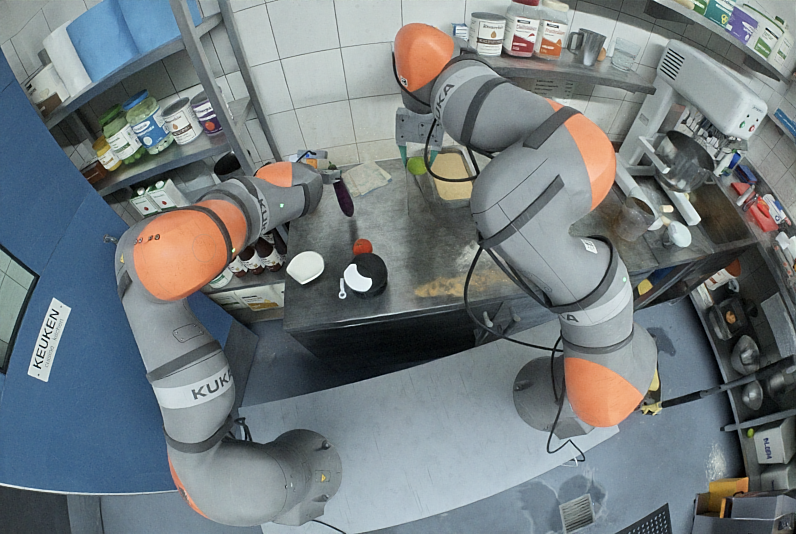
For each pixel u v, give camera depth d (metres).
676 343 1.673
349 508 0.673
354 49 0.791
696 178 0.830
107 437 0.592
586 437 0.760
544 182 0.322
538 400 0.723
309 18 0.668
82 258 0.564
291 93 0.877
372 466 0.739
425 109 0.612
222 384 0.381
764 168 1.223
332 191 1.121
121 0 0.283
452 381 0.867
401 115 0.667
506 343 0.925
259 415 0.799
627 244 0.998
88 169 0.618
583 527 1.147
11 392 0.266
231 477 0.359
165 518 1.072
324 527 0.638
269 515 0.365
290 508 0.414
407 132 0.712
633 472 1.277
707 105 0.634
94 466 0.498
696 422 1.371
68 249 0.507
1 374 0.245
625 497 1.204
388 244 0.990
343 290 0.897
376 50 0.808
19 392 0.294
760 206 1.113
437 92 0.436
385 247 0.984
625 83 0.728
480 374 0.876
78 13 0.302
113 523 0.935
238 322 1.501
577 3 0.683
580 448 0.744
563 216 0.340
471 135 0.420
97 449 0.534
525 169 0.327
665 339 1.695
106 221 0.647
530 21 0.630
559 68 0.712
